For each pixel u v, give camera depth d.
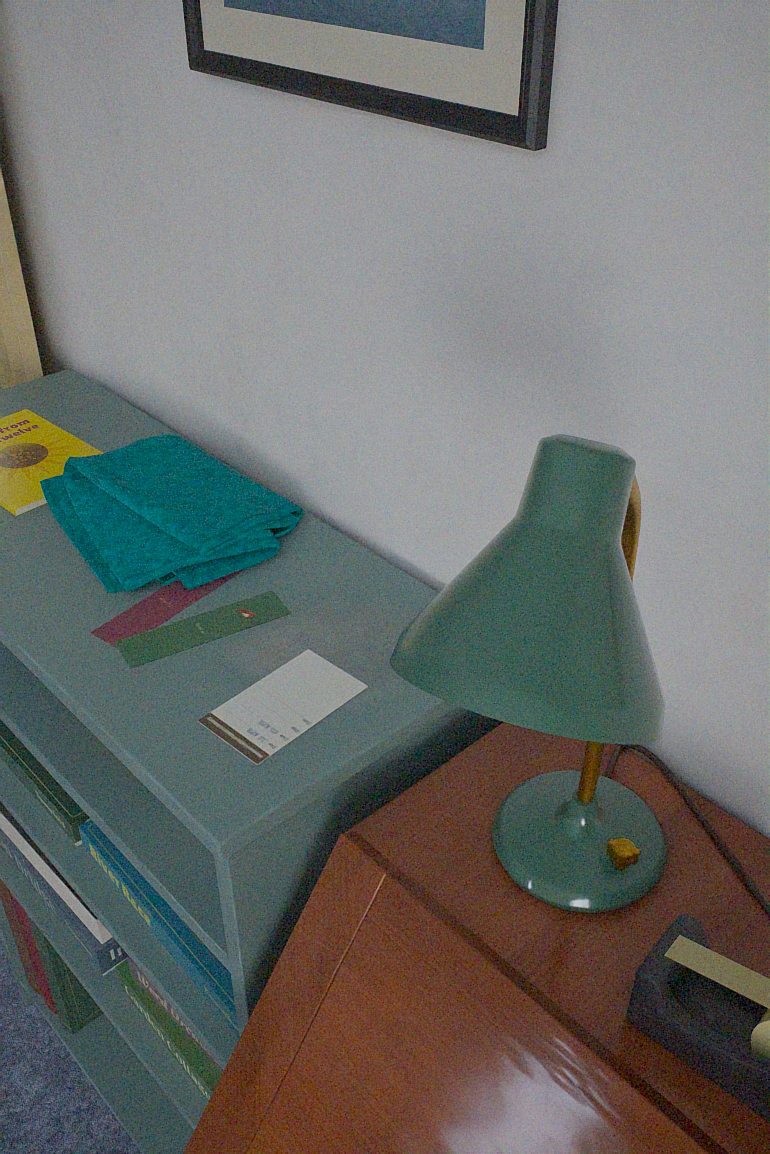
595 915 0.716
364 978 0.729
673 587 0.766
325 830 0.822
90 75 1.075
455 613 0.447
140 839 0.948
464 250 0.786
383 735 0.803
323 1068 0.739
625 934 0.704
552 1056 0.638
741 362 0.651
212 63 0.893
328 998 0.745
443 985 0.691
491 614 0.435
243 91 0.904
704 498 0.713
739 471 0.684
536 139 0.683
